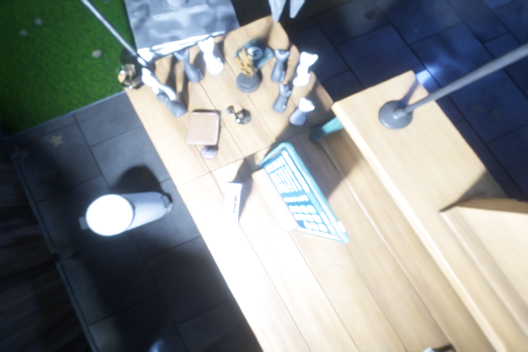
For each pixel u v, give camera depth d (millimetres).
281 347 469
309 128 548
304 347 469
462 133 1507
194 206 516
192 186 523
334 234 349
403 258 494
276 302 483
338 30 1636
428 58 1594
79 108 1573
